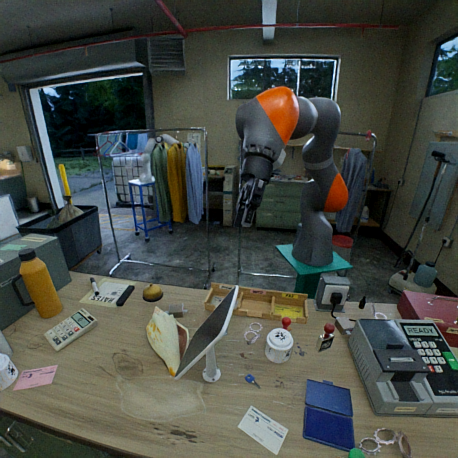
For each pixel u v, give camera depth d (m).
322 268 1.147
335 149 3.667
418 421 0.447
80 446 0.522
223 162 4.075
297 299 0.825
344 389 0.530
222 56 3.358
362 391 0.525
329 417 0.463
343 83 3.239
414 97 2.697
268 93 0.512
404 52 2.872
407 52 2.803
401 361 0.473
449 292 2.038
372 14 2.621
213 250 3.226
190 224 4.143
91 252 2.868
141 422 0.464
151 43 2.915
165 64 3.064
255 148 0.515
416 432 0.427
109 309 0.811
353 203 1.820
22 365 0.570
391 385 0.461
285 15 2.828
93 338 0.681
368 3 2.401
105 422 0.458
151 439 0.433
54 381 0.537
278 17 2.890
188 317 0.792
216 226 4.058
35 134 4.291
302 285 1.312
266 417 0.480
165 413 0.486
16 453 0.758
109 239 3.531
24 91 3.944
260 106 0.511
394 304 0.827
